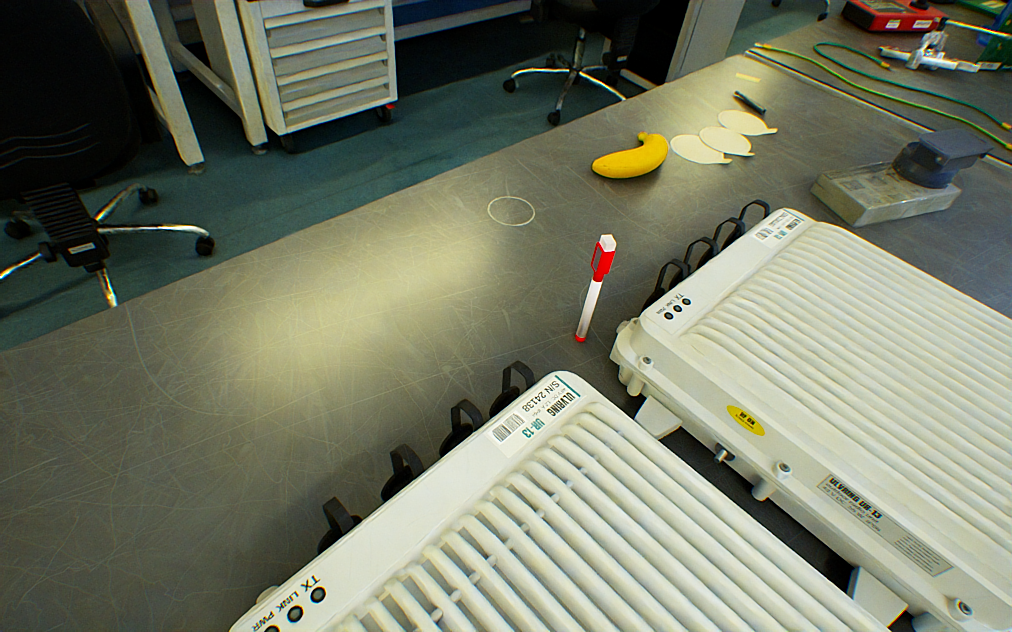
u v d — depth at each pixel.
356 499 0.434
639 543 0.338
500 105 2.675
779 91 1.039
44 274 1.669
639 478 0.360
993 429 0.425
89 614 0.364
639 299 0.619
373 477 0.447
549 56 2.945
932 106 1.067
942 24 1.136
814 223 0.605
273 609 0.301
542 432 0.392
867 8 1.313
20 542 0.389
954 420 0.419
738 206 0.765
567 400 0.412
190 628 0.365
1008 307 0.677
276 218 1.950
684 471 0.367
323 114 2.190
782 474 0.422
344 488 0.439
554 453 0.370
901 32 1.347
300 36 1.947
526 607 0.302
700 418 0.459
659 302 0.496
